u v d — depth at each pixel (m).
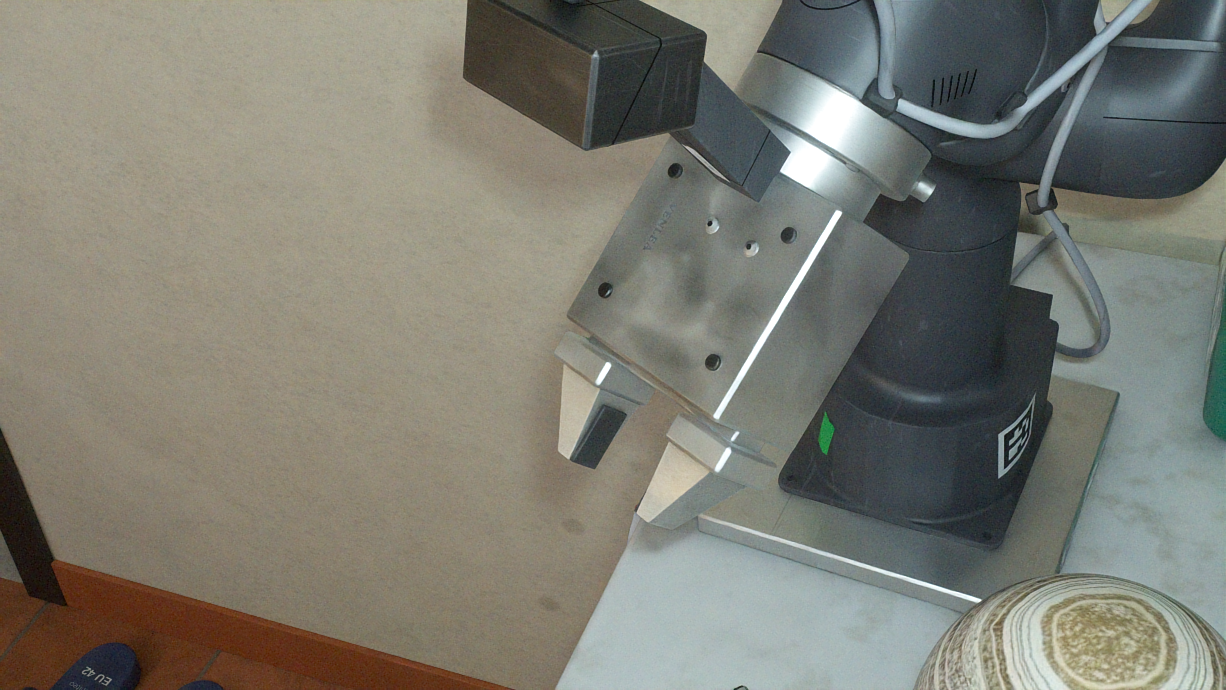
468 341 1.452
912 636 0.833
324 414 1.595
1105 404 0.943
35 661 1.946
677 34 0.478
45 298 1.643
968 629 0.654
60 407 1.758
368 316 1.480
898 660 0.821
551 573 1.623
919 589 0.845
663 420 1.424
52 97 1.450
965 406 0.837
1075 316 1.031
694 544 0.891
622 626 0.848
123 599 1.950
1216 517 0.888
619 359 0.615
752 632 0.840
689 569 0.877
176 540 1.841
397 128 1.322
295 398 1.596
